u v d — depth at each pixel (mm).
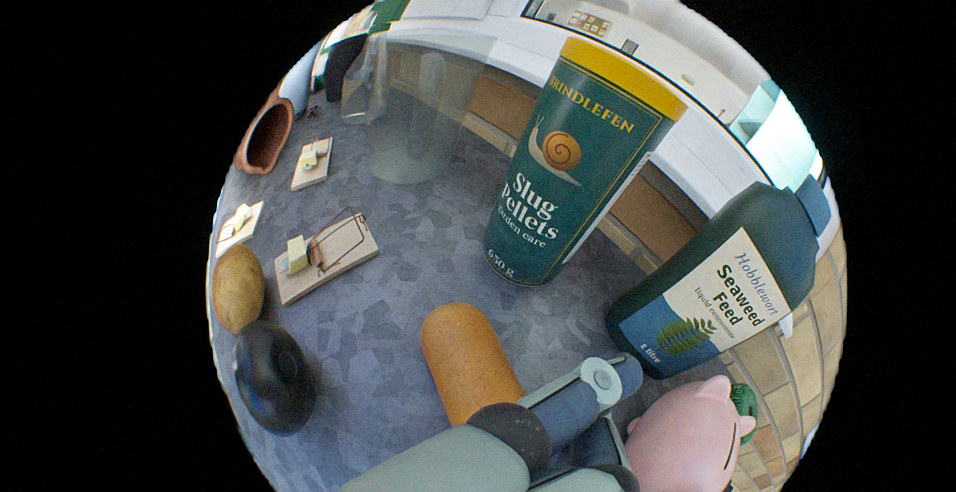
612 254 301
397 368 158
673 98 85
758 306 121
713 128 192
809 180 62
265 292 130
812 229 73
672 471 105
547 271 213
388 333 167
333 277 166
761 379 253
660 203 252
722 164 211
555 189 145
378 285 181
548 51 243
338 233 179
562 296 240
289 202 174
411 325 177
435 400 157
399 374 156
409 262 201
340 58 194
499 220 191
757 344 242
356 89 214
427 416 150
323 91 303
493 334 156
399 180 241
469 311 152
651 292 189
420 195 240
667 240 270
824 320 135
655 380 231
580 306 242
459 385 127
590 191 142
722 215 129
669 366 203
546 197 151
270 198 163
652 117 98
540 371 196
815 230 70
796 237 83
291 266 133
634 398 212
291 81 126
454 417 124
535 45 244
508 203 175
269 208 159
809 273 82
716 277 138
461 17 234
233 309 74
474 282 214
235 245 87
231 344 87
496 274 226
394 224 213
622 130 106
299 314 141
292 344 99
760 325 127
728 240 123
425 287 196
